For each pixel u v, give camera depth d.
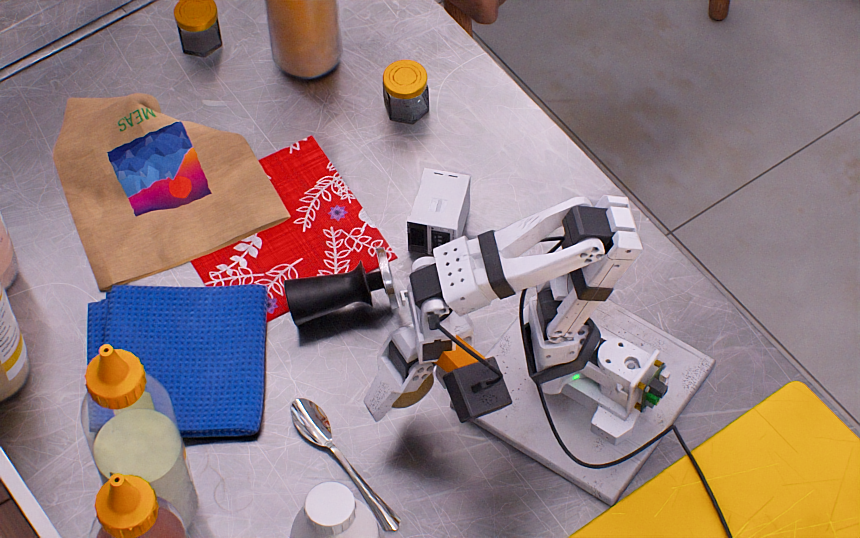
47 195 1.814
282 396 1.679
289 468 1.638
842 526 1.571
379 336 1.713
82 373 1.698
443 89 1.878
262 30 1.928
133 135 1.790
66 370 1.700
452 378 1.499
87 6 1.919
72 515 1.616
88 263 1.767
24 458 1.649
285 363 1.699
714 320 1.714
